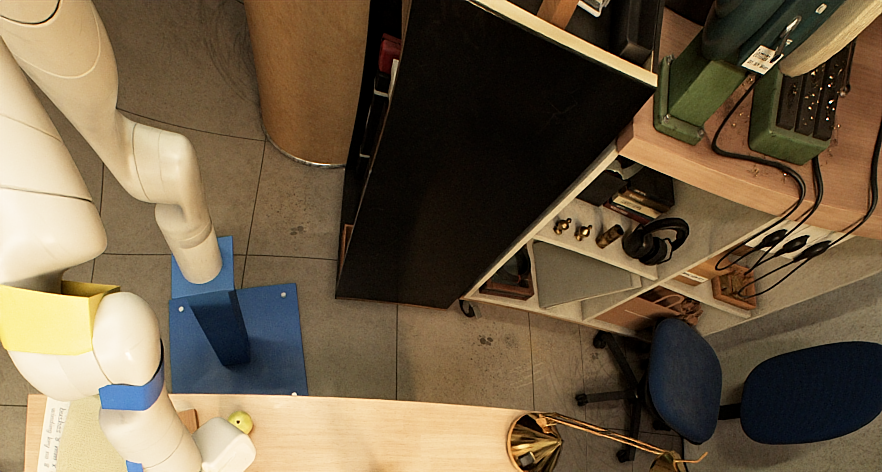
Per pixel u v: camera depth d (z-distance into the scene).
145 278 1.235
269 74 1.085
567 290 1.375
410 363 1.502
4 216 0.173
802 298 1.130
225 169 1.314
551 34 0.478
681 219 0.902
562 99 0.550
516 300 1.439
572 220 1.018
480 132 0.626
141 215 1.227
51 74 0.286
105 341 0.221
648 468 1.828
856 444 1.174
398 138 0.649
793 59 0.559
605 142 0.624
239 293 1.323
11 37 0.267
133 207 1.219
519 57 0.495
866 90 0.764
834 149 0.744
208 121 1.296
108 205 1.195
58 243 0.188
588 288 1.314
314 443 0.656
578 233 1.007
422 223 0.955
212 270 0.711
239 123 1.329
